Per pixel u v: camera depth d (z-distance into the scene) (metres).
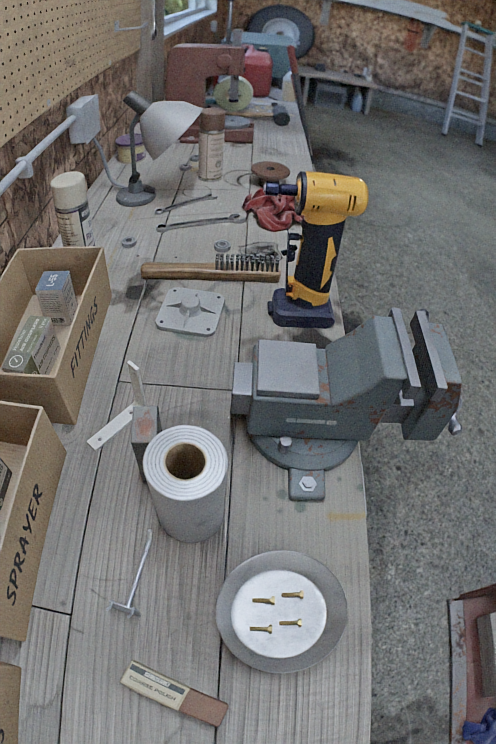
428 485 1.415
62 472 0.556
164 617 0.449
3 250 0.668
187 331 0.721
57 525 0.507
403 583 1.192
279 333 0.743
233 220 0.944
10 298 0.671
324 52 3.935
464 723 0.846
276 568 0.483
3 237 0.660
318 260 0.655
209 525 0.478
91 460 0.572
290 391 0.509
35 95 0.599
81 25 0.672
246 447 0.603
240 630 0.434
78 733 0.337
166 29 1.615
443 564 1.228
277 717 0.375
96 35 0.769
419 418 0.528
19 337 0.598
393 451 1.499
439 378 0.461
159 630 0.438
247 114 1.411
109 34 0.841
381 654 1.044
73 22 0.632
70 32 0.638
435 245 2.392
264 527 0.531
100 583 0.467
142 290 0.791
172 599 0.464
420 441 1.530
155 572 0.484
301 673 0.412
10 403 0.484
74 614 0.437
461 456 1.494
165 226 0.921
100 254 0.674
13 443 0.569
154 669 0.406
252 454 0.597
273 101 1.644
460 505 1.366
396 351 0.488
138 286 0.797
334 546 0.518
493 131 4.273
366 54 3.883
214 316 0.746
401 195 2.774
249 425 0.562
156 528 0.520
